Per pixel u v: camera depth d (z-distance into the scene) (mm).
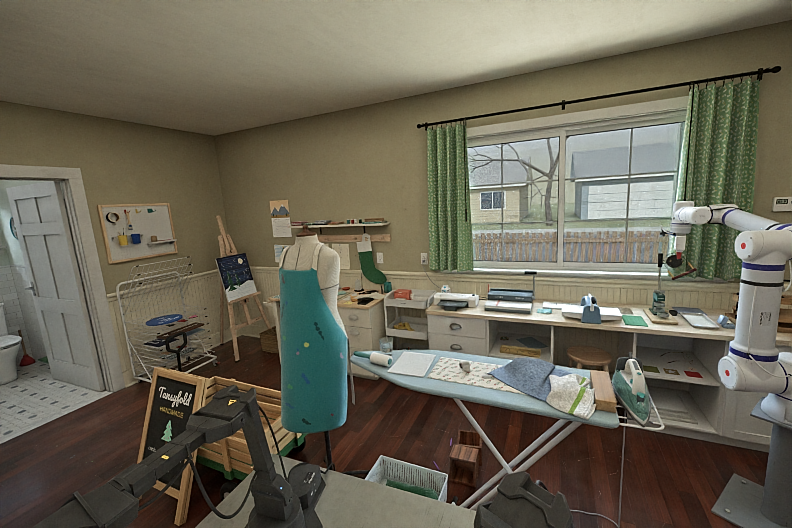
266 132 3893
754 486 1863
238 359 3824
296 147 3757
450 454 2028
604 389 1275
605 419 1172
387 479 1993
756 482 1901
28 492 2145
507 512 463
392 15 1755
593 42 2224
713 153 2283
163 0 1519
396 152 3283
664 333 2150
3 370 3597
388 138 3291
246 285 4081
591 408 1224
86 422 2851
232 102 2998
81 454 2464
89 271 3117
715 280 2435
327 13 1701
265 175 4011
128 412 2960
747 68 2190
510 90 2780
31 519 1948
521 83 2738
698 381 2161
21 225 3347
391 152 3304
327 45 2040
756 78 2181
